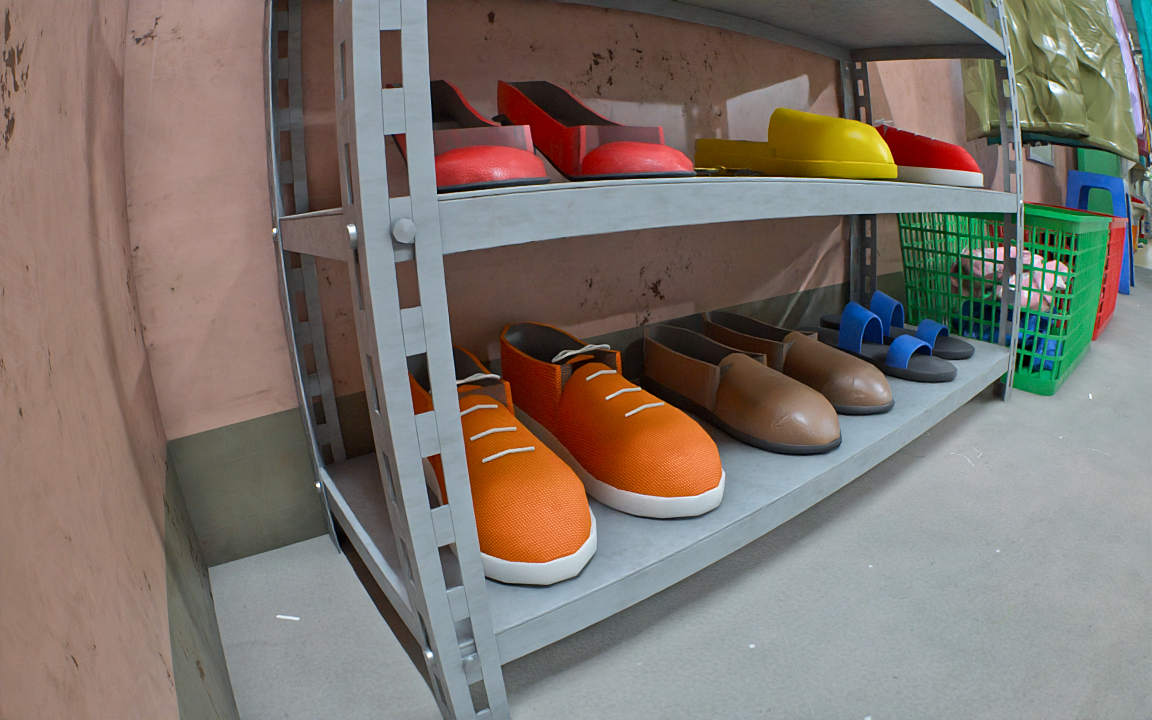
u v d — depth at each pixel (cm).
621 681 40.6
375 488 53.8
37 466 12.7
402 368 28.4
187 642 28.6
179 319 49.0
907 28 70.4
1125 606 34.5
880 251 108.5
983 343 84.2
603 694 39.5
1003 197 67.8
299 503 59.4
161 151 44.3
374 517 48.8
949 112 119.5
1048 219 72.3
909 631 40.7
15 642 7.7
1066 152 202.9
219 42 44.3
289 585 52.6
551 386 55.2
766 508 47.2
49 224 17.2
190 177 46.6
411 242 27.3
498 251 66.0
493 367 68.8
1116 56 71.3
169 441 50.4
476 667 34.1
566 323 72.8
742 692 38.1
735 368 61.4
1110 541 43.6
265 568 55.1
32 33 12.1
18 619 8.3
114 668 13.9
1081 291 79.5
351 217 27.3
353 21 23.1
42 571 10.9
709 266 83.5
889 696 34.9
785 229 91.0
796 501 49.5
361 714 37.5
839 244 100.0
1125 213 158.2
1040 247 75.1
